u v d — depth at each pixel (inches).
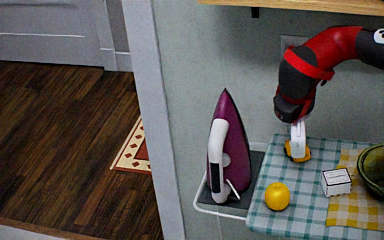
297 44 59.58
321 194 53.87
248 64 63.33
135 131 123.87
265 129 68.42
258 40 60.99
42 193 110.17
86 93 138.87
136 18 62.94
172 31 63.58
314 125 65.83
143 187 109.12
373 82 59.76
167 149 74.36
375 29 43.80
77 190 110.05
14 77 149.48
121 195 107.81
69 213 104.93
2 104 138.85
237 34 61.32
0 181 114.28
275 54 61.45
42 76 148.17
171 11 61.95
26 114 133.94
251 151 61.24
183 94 68.82
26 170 116.51
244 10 59.19
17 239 100.29
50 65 152.66
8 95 142.11
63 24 143.33
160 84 67.89
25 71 151.51
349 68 59.65
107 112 131.17
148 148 75.30
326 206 52.49
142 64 66.80
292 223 51.22
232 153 52.52
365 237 48.78
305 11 57.08
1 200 109.41
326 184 52.63
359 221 50.40
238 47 62.33
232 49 62.72
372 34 43.46
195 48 64.11
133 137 122.17
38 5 141.77
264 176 56.82
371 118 62.74
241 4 50.20
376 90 60.26
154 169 77.51
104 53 143.50
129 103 133.34
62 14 141.39
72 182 112.13
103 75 145.15
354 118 63.47
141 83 68.67
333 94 62.35
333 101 62.93
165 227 84.85
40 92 141.57
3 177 115.26
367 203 52.14
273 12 58.30
